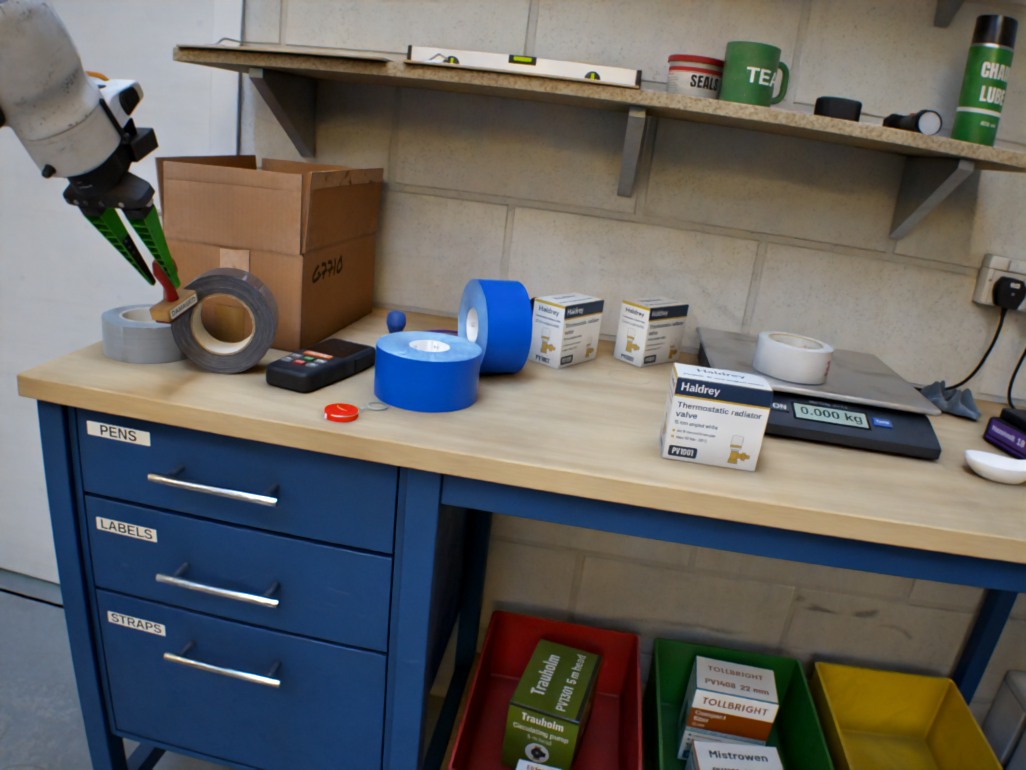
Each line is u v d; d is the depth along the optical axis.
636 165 1.256
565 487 0.798
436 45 1.238
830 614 1.469
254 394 0.890
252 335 0.937
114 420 0.888
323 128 1.307
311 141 1.297
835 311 1.285
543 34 1.211
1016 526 0.776
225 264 1.039
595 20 1.193
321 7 1.242
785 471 0.857
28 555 1.820
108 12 1.364
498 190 1.301
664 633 1.533
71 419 0.897
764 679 1.318
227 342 1.072
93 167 0.655
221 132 1.319
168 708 1.029
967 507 0.813
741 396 0.818
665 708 1.459
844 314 1.284
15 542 1.813
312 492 0.878
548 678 1.294
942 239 1.221
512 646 1.477
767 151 1.219
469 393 0.930
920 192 1.109
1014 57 1.113
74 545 0.947
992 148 0.933
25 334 1.615
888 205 1.217
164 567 0.947
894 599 1.444
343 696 0.971
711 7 1.162
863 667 1.498
